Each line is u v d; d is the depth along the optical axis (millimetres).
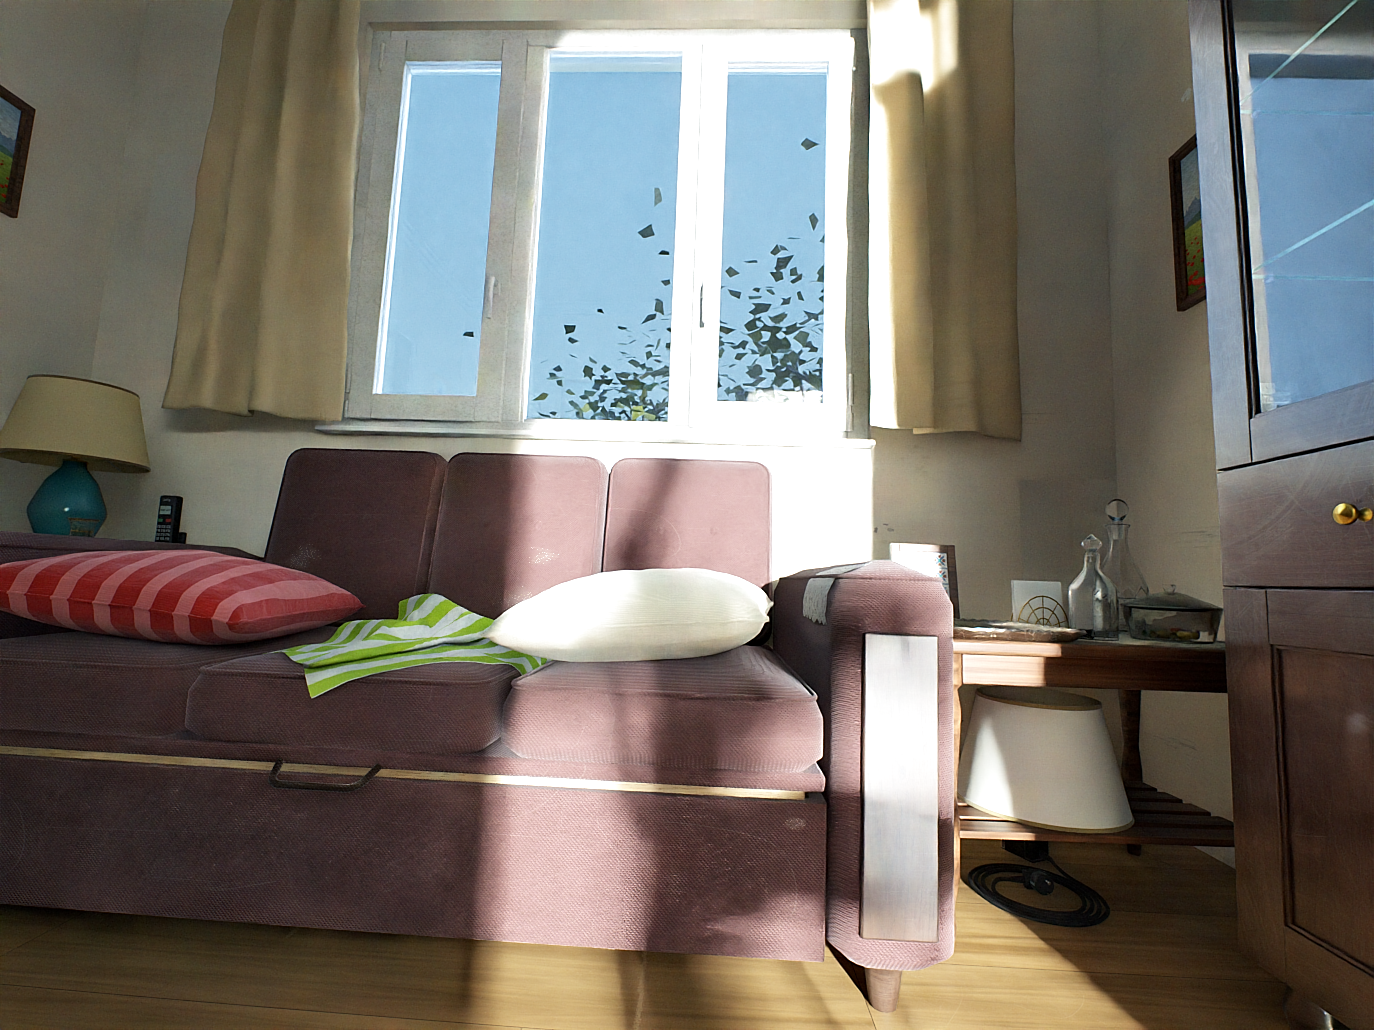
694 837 822
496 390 1826
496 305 1854
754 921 808
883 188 1718
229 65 1854
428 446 1807
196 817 853
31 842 859
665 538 1564
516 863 828
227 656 982
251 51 1893
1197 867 1280
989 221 1694
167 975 825
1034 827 1052
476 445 1802
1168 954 963
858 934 776
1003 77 1704
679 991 838
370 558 1584
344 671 857
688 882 817
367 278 1881
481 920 823
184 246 1909
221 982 816
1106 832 1036
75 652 901
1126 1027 796
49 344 1753
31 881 853
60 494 1508
